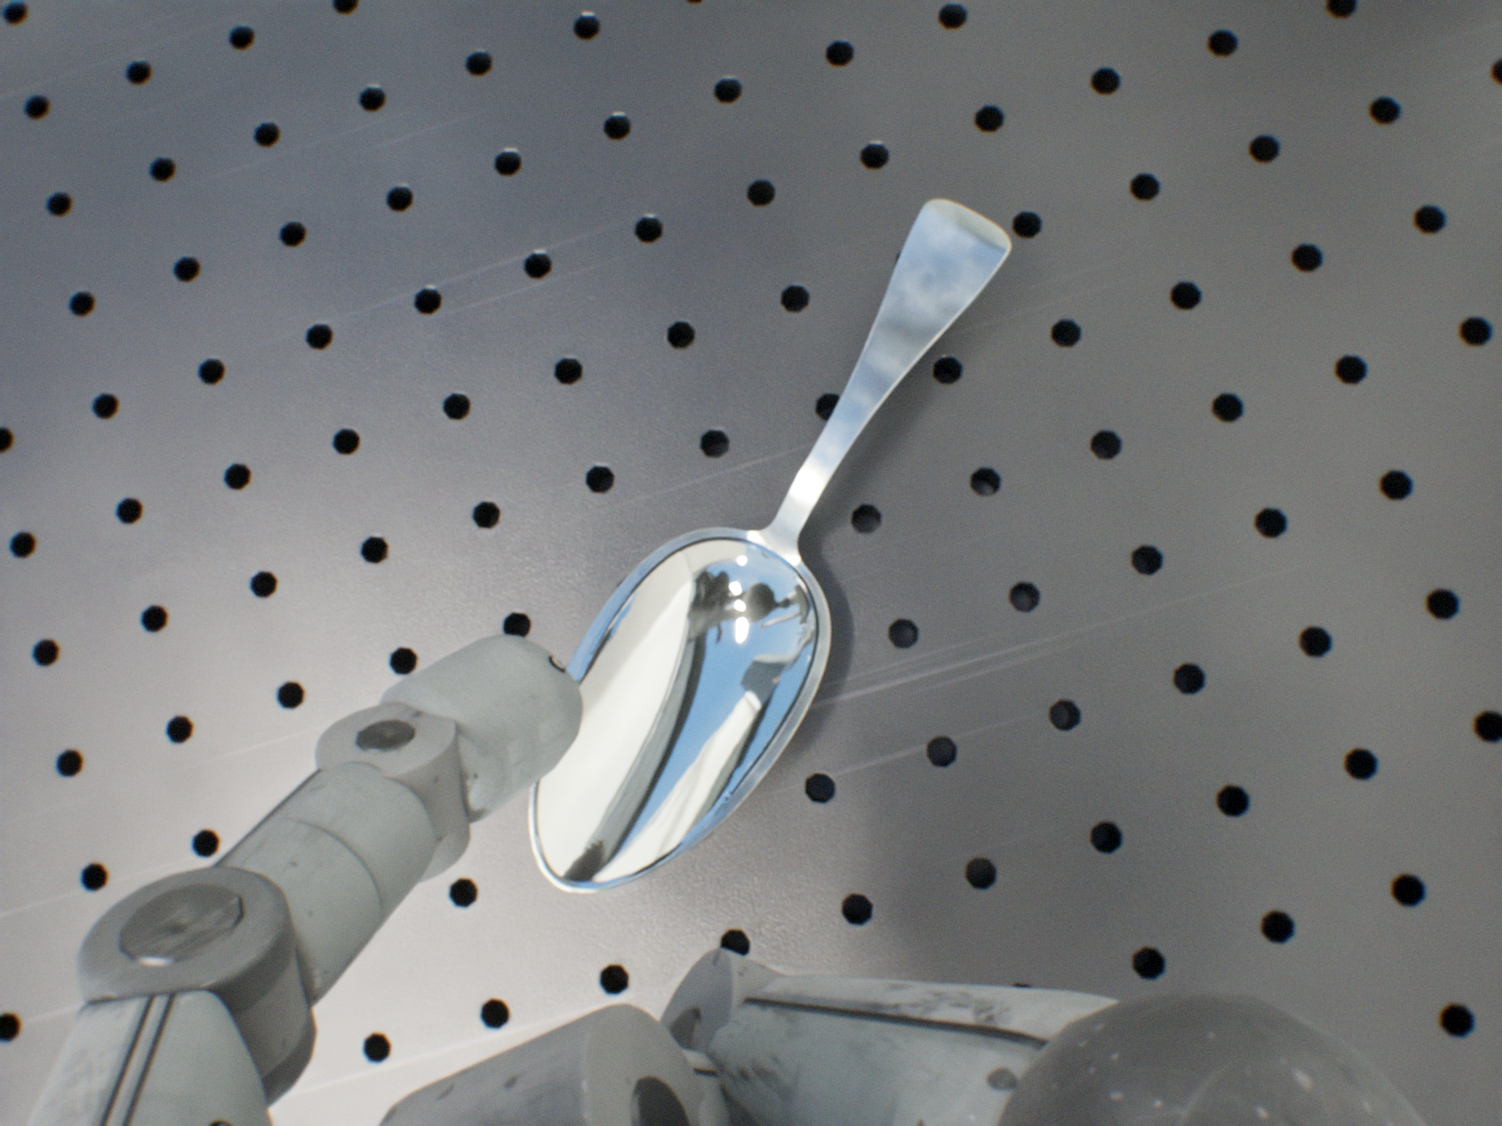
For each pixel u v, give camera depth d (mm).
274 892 136
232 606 253
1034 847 231
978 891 231
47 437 261
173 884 138
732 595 240
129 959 127
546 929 238
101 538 257
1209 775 230
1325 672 230
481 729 174
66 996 246
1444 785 226
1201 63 247
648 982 235
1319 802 227
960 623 238
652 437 248
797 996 99
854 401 225
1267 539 234
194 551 255
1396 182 240
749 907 235
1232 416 244
